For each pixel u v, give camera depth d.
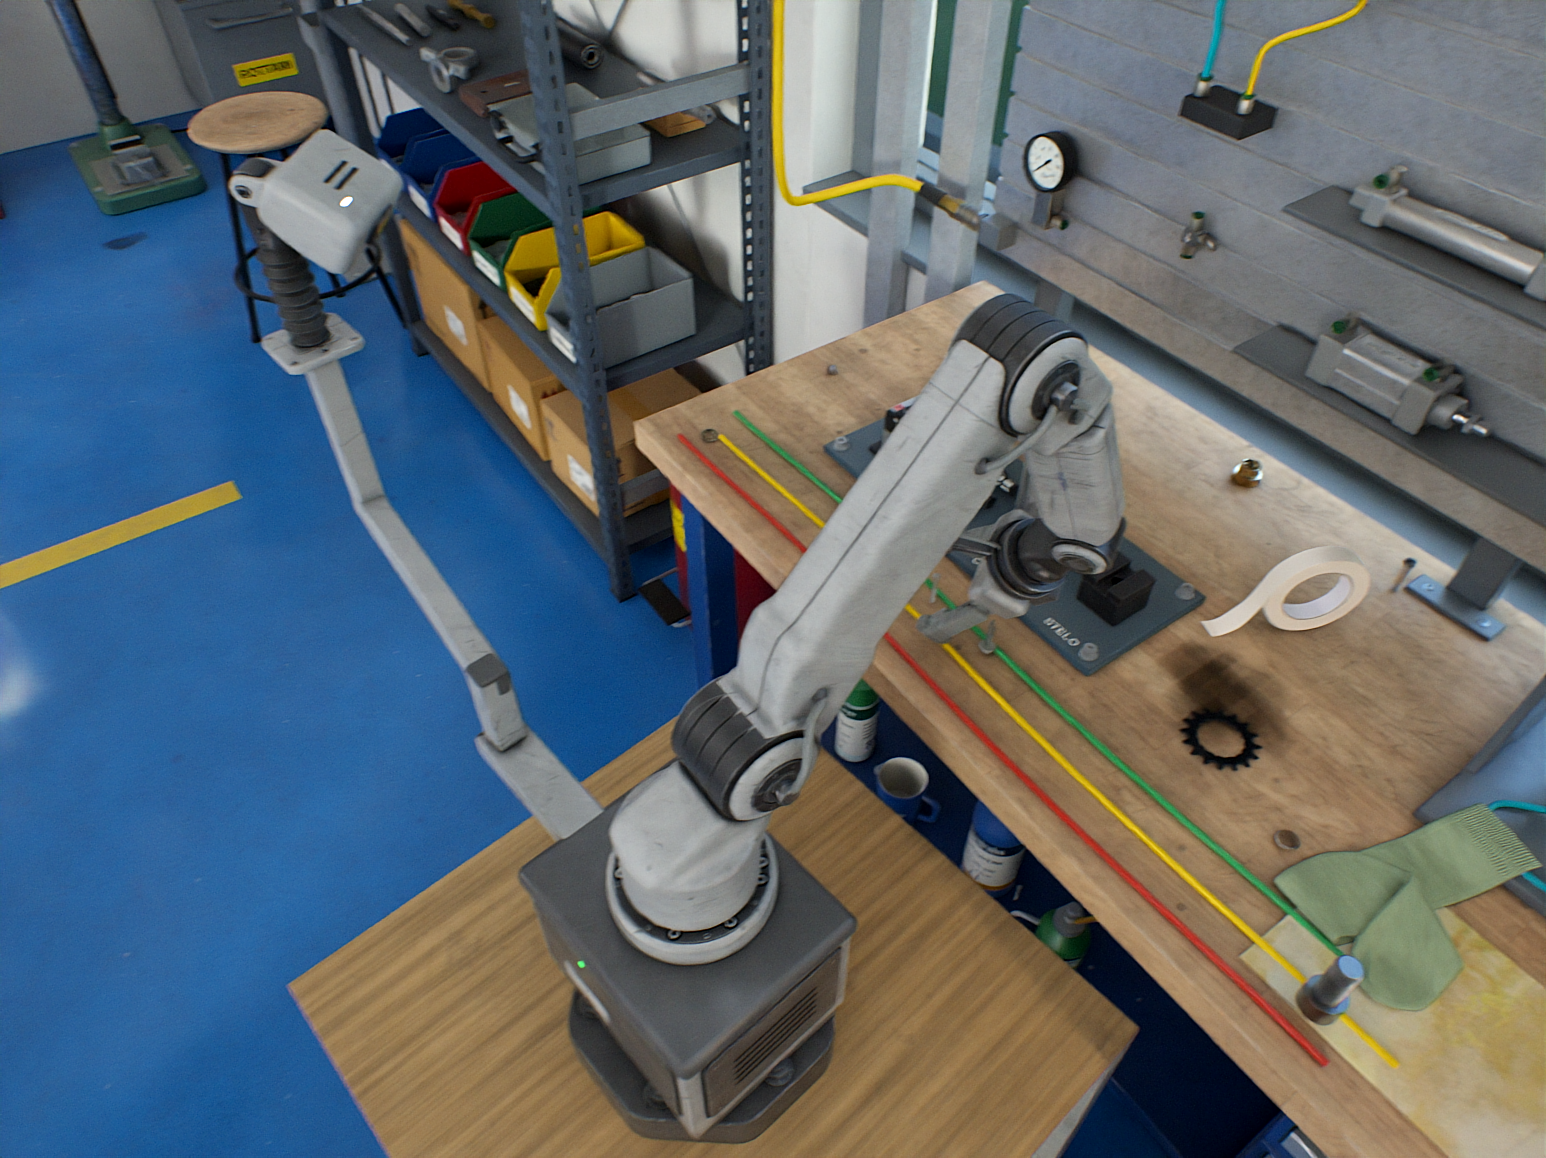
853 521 0.636
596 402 1.951
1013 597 0.913
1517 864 0.858
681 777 0.716
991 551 0.906
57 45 3.813
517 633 2.260
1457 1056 0.769
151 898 1.837
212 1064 1.643
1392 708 0.992
